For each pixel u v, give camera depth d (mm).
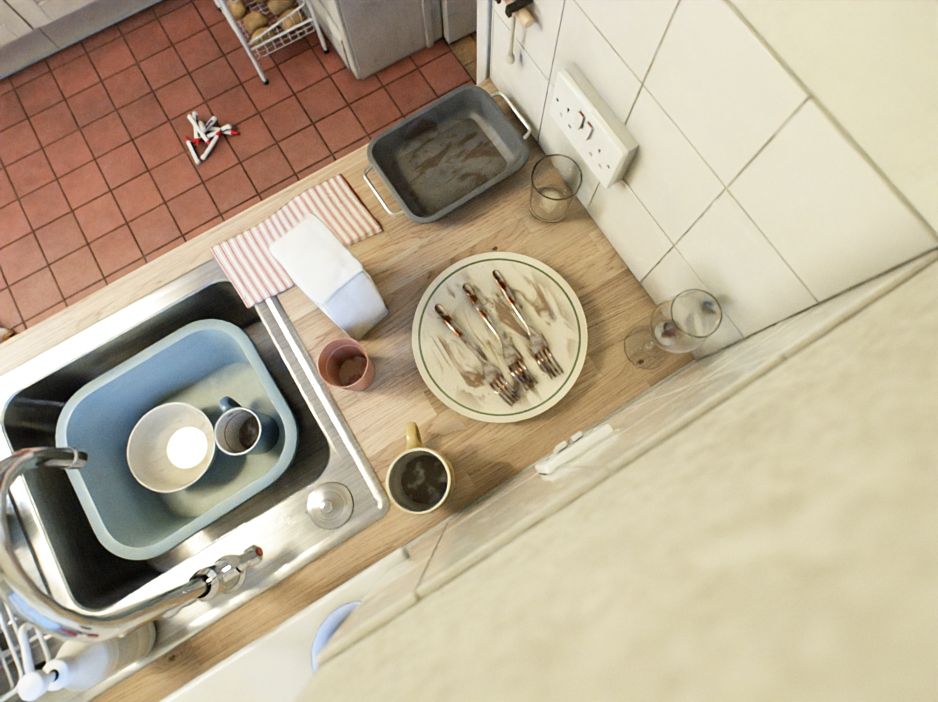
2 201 1918
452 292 832
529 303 835
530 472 686
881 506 118
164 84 2020
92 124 1985
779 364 376
